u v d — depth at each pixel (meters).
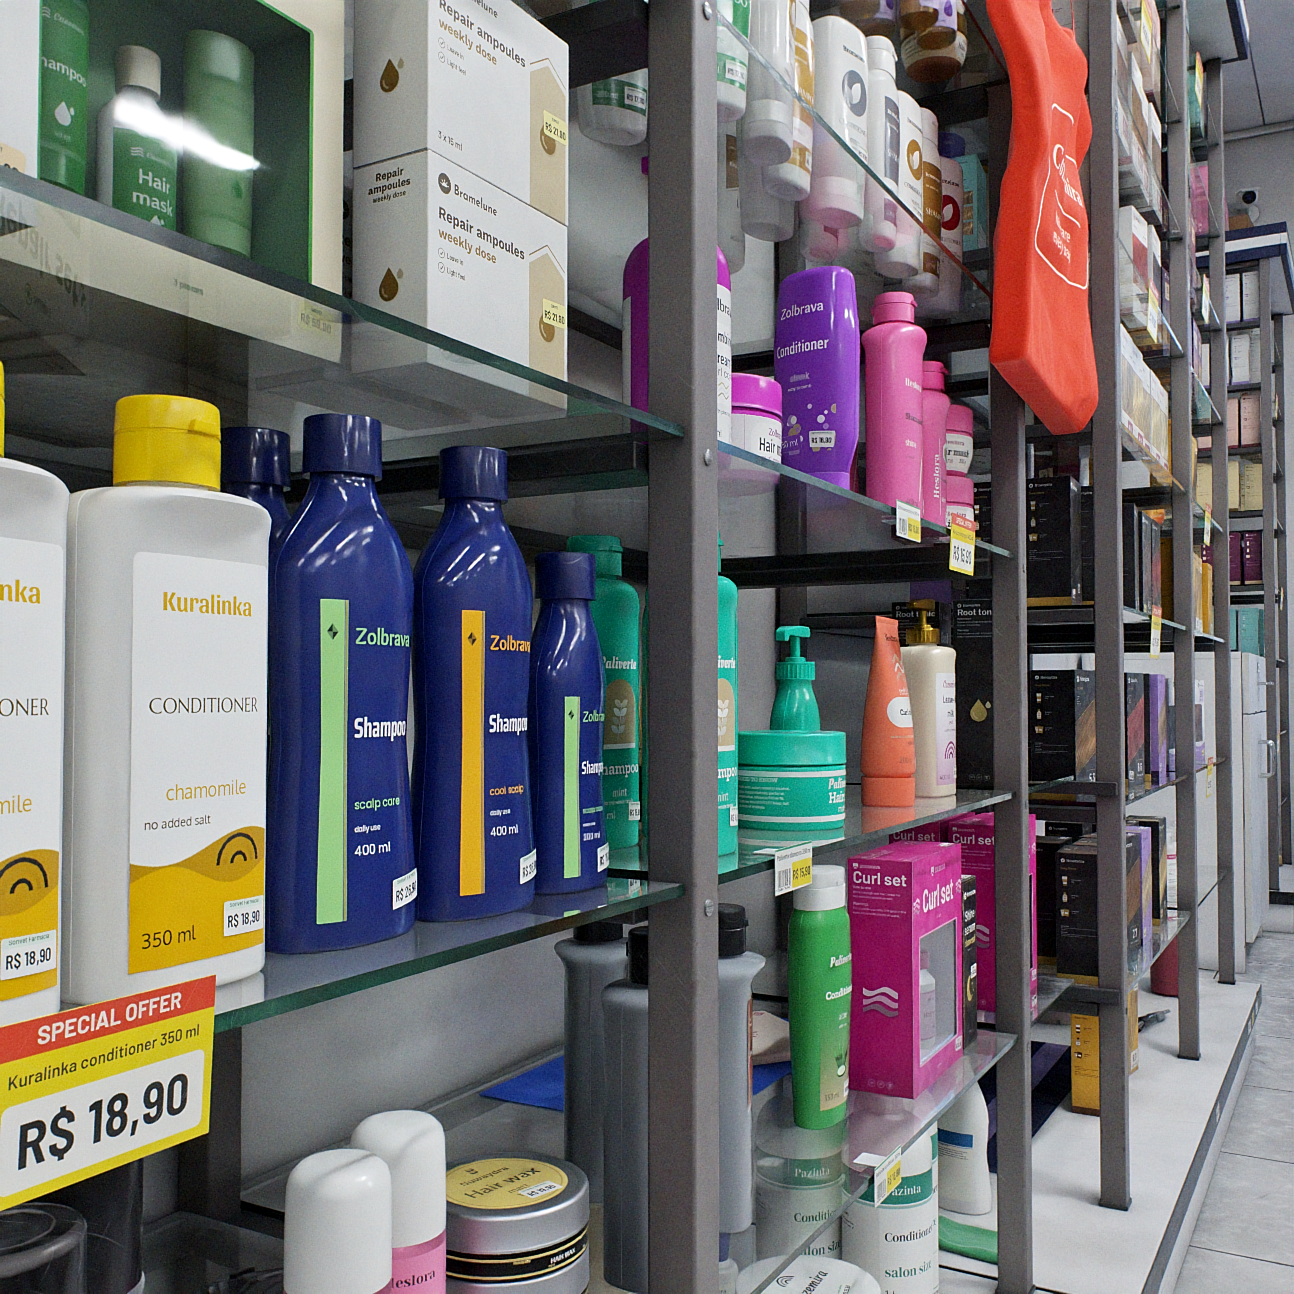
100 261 0.455
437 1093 1.127
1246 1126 2.207
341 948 0.507
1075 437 1.607
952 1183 1.528
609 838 0.825
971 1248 1.405
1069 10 1.634
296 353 0.542
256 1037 0.947
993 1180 1.625
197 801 0.438
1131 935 1.818
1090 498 1.700
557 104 0.648
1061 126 1.274
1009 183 1.185
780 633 1.049
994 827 1.331
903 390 1.134
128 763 0.418
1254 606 4.829
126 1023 0.375
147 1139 0.383
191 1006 0.395
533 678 0.652
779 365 1.015
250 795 0.460
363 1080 1.045
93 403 0.639
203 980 0.399
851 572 1.403
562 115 0.652
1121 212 1.974
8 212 0.387
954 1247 1.412
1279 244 4.025
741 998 0.835
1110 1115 1.540
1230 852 2.716
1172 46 2.213
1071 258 1.362
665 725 0.694
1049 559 1.629
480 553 0.585
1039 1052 2.196
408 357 0.563
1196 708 2.548
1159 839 2.032
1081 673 1.627
